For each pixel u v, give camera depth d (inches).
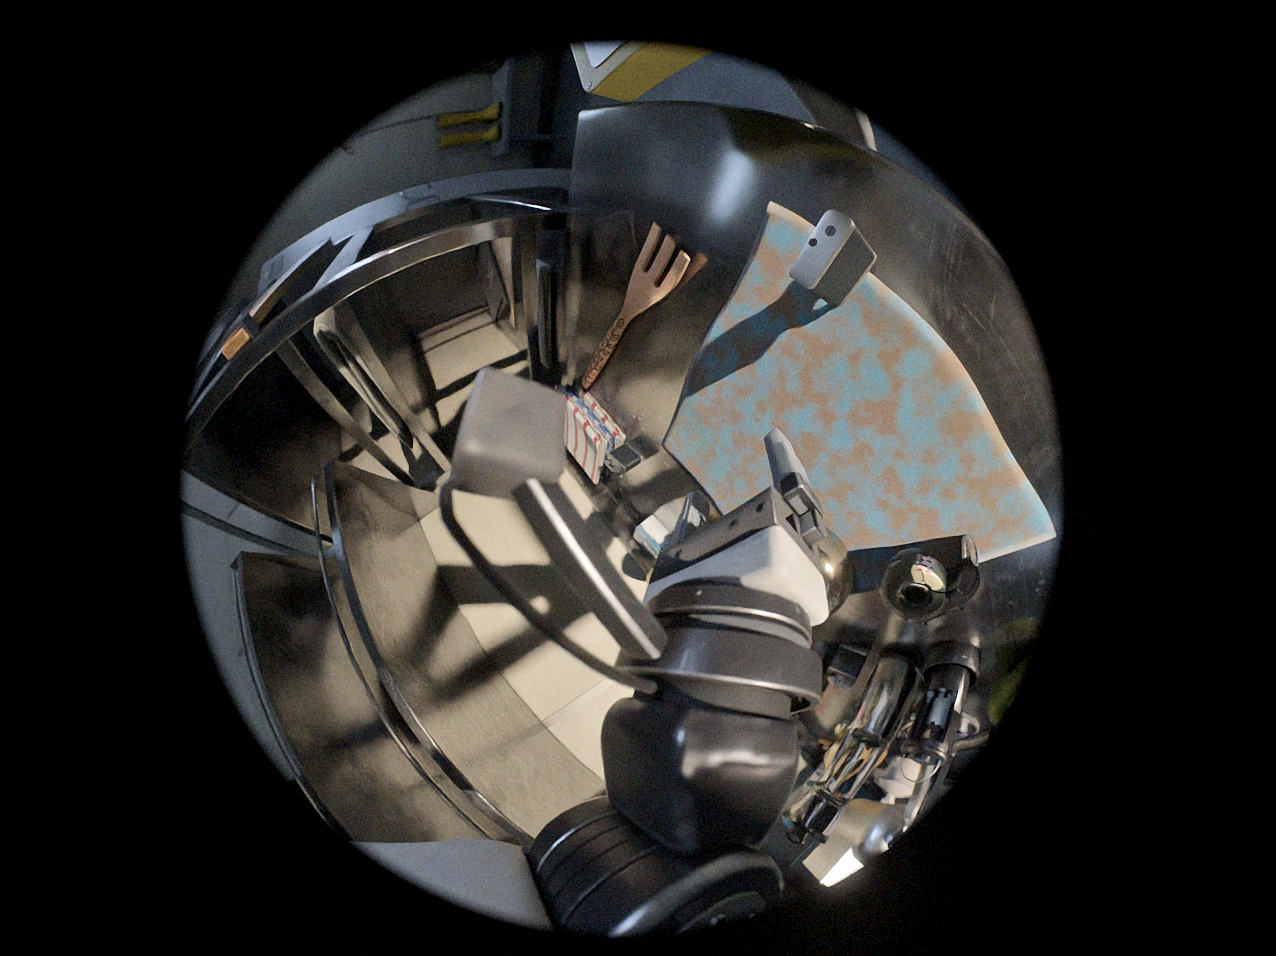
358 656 11.73
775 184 2.92
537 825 4.95
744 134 2.16
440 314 29.13
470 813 8.15
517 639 17.63
